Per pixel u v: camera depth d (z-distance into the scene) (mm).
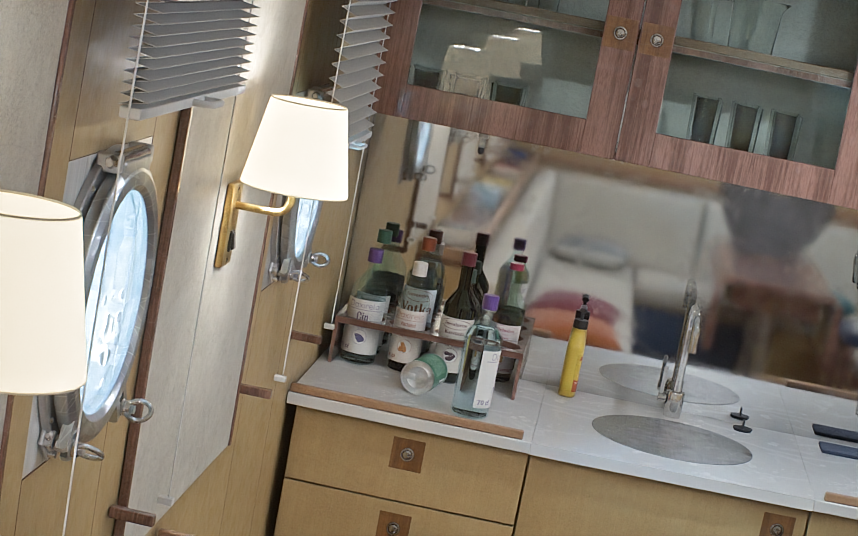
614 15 4071
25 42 1745
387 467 3995
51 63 1841
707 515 3938
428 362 4166
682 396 4405
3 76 1702
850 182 4068
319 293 4166
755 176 4088
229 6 2260
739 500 3927
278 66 3060
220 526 3470
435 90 4134
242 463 3581
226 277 2986
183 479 2960
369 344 4333
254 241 3169
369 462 3998
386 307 4446
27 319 1446
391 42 4129
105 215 2092
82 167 2079
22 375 1446
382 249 4339
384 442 3988
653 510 3949
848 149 4058
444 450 3977
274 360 3721
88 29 1986
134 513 2526
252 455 3682
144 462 2647
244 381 3421
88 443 2351
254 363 3491
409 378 4164
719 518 3937
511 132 4130
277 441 3980
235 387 3269
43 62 1814
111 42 2087
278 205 3376
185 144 2494
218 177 2767
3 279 1437
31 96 1799
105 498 2501
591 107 4104
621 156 4112
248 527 3813
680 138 4094
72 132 2008
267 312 3523
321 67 3566
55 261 1460
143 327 2531
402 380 4169
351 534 4025
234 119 2796
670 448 4100
